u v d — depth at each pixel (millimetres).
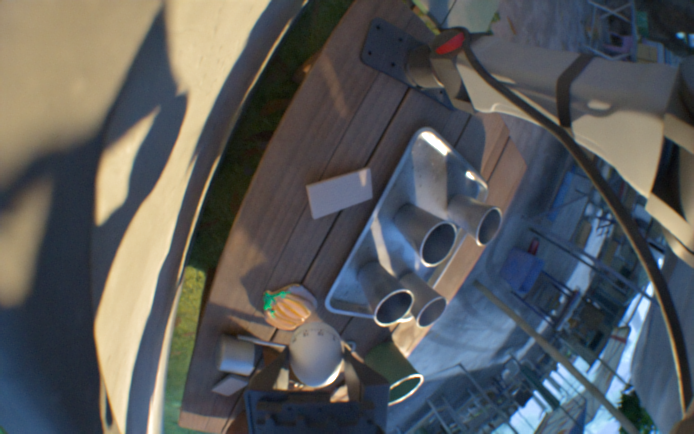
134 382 186
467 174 452
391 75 321
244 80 407
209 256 1075
